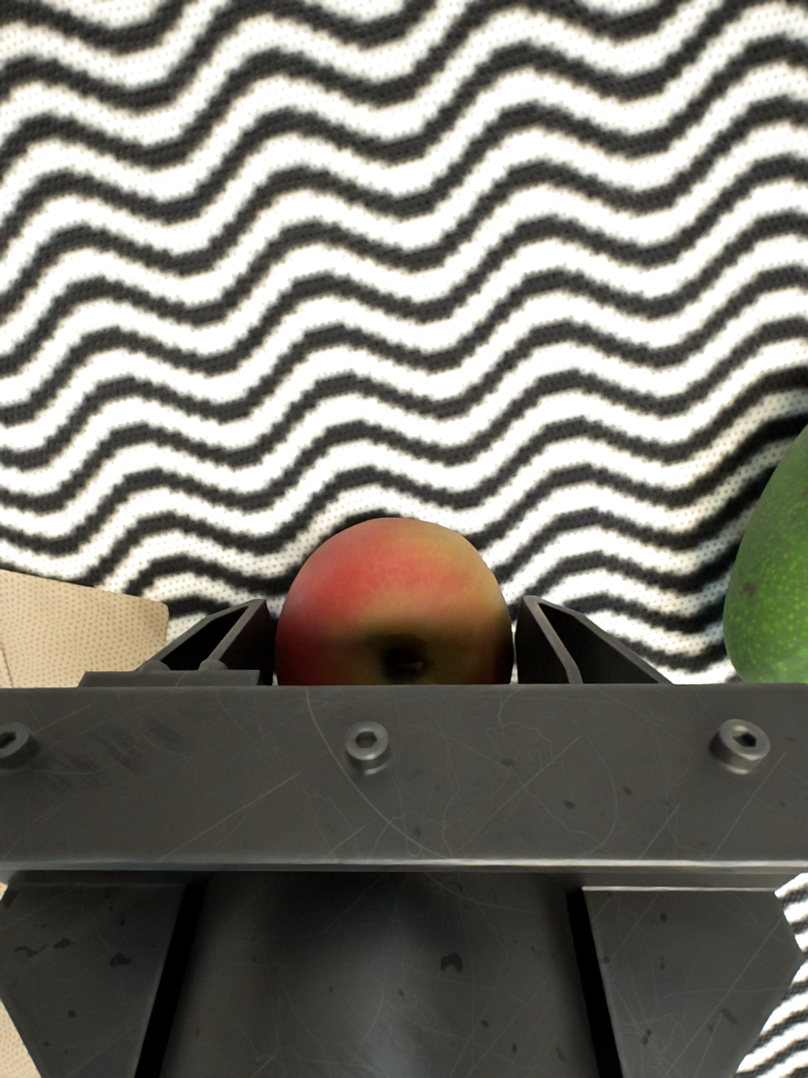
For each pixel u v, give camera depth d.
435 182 0.141
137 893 0.077
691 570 0.162
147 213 0.144
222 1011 0.057
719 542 0.160
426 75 0.136
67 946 0.073
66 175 0.143
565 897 0.079
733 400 0.151
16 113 0.140
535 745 0.055
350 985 0.054
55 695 0.062
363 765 0.053
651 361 0.150
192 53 0.136
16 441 0.158
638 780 0.052
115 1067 0.064
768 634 0.125
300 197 0.143
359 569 0.111
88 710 0.060
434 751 0.055
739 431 0.153
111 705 0.060
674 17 0.133
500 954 0.059
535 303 0.147
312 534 0.162
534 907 0.066
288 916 0.061
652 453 0.155
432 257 0.145
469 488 0.158
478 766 0.054
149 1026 0.067
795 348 0.148
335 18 0.134
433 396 0.153
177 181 0.142
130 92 0.138
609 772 0.053
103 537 0.163
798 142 0.138
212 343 0.151
